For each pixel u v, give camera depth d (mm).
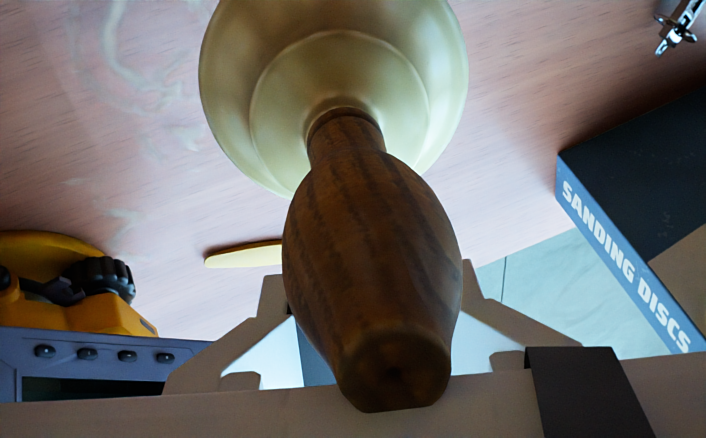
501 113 366
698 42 385
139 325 318
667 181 382
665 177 384
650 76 391
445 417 80
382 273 85
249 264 371
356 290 84
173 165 310
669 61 388
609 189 387
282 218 361
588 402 75
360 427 79
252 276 385
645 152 396
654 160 392
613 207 380
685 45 383
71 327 292
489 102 357
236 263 366
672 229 365
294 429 80
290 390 88
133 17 253
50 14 240
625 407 73
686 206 371
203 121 299
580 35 346
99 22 250
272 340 115
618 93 391
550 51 347
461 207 411
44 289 289
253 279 387
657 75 393
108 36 254
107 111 277
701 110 406
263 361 114
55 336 246
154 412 85
